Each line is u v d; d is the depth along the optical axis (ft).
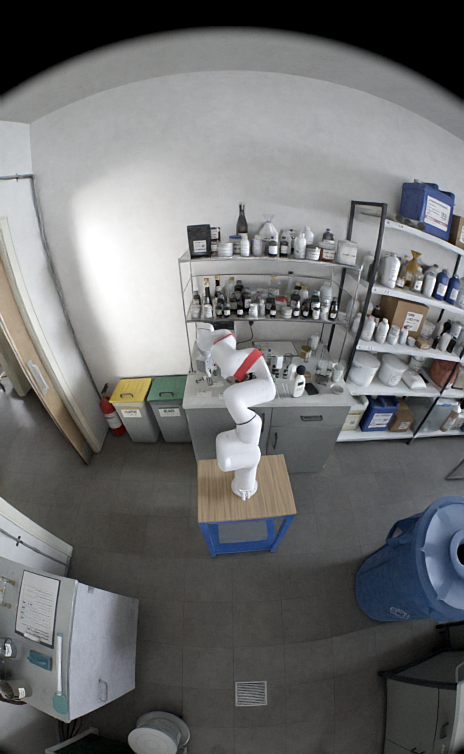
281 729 2.489
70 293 5.123
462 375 5.494
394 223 2.848
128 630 3.649
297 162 3.084
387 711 2.100
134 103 1.786
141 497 6.625
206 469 4.282
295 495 6.593
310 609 4.549
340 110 1.858
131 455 7.594
